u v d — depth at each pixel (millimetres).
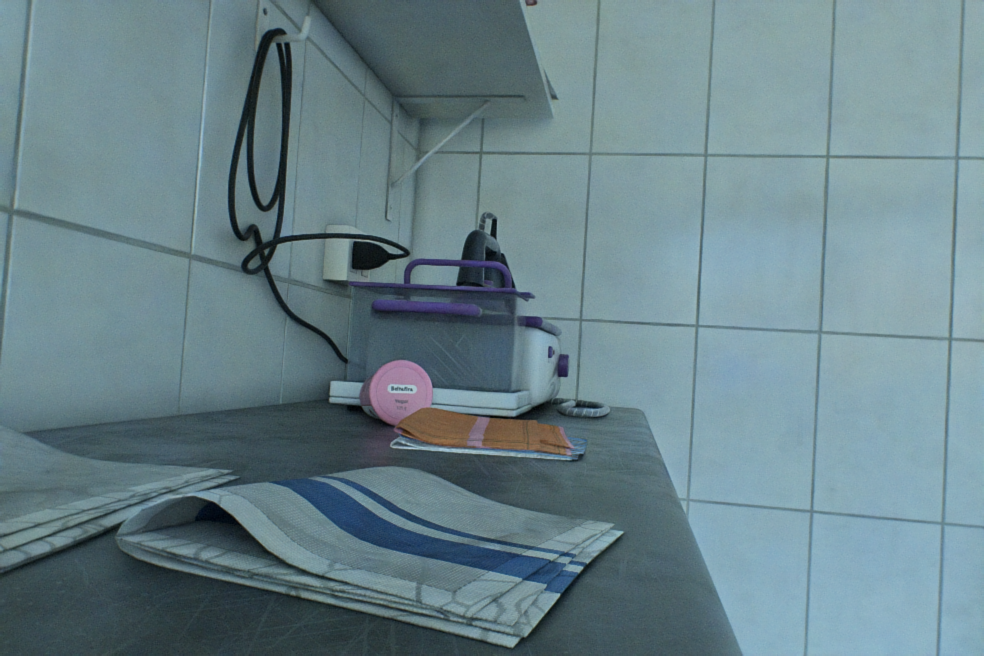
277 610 195
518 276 1335
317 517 250
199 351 708
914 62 1234
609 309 1303
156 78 623
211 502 269
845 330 1233
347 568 217
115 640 169
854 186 1241
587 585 234
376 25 962
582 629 195
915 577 1196
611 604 217
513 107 1243
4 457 353
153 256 632
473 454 531
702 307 1276
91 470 355
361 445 543
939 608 1188
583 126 1328
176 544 230
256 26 777
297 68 877
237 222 763
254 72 741
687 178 1291
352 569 217
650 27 1315
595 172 1320
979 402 1192
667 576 250
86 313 557
